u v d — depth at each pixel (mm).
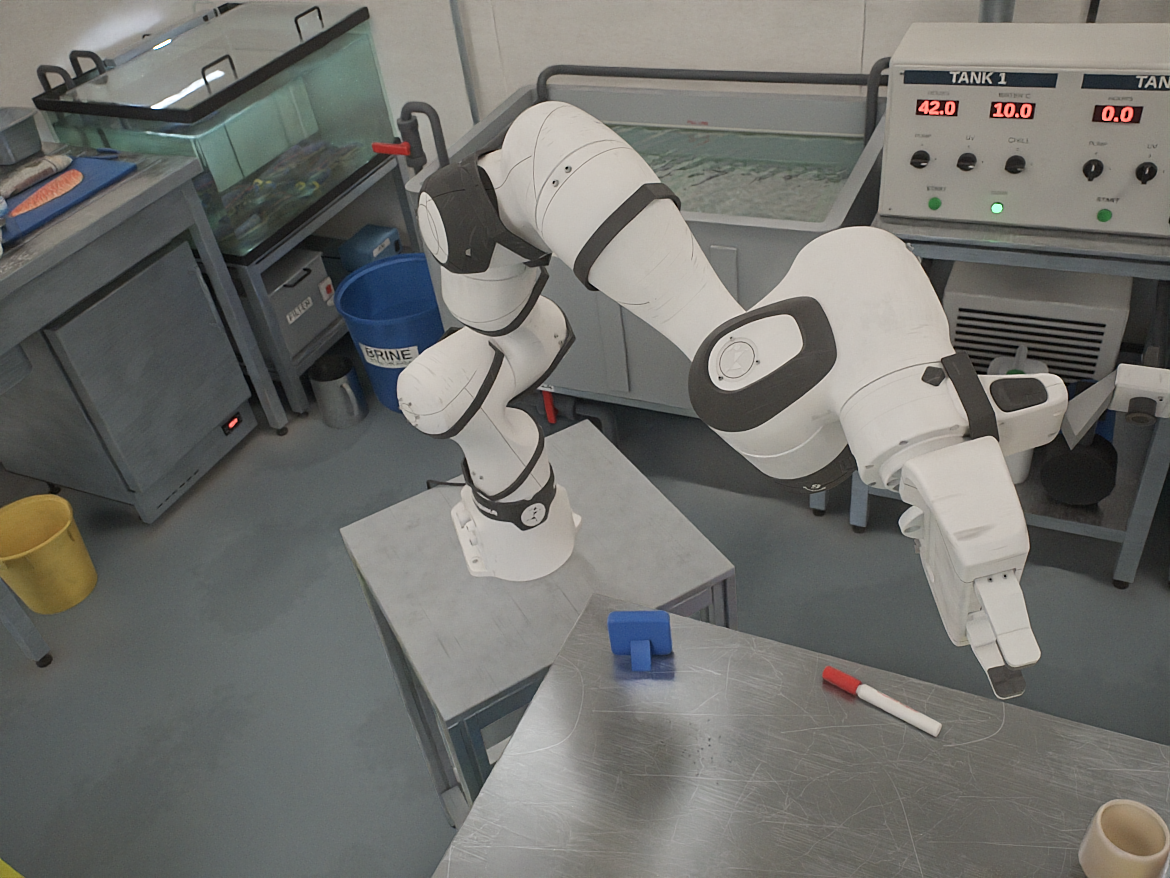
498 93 3228
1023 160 1910
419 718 1857
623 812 1081
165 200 2650
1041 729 1102
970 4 2521
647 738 1147
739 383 694
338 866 2058
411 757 2234
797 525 2641
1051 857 995
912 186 2033
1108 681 2180
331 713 2353
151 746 2345
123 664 2550
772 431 703
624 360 2560
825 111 2651
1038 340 2480
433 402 1217
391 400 3198
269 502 2971
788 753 1113
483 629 1399
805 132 2706
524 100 2944
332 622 2572
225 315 2946
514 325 1191
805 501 2707
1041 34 1906
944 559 602
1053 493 2323
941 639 2312
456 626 1409
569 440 1701
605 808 1087
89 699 2476
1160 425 2072
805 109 2669
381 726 2307
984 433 632
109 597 2742
